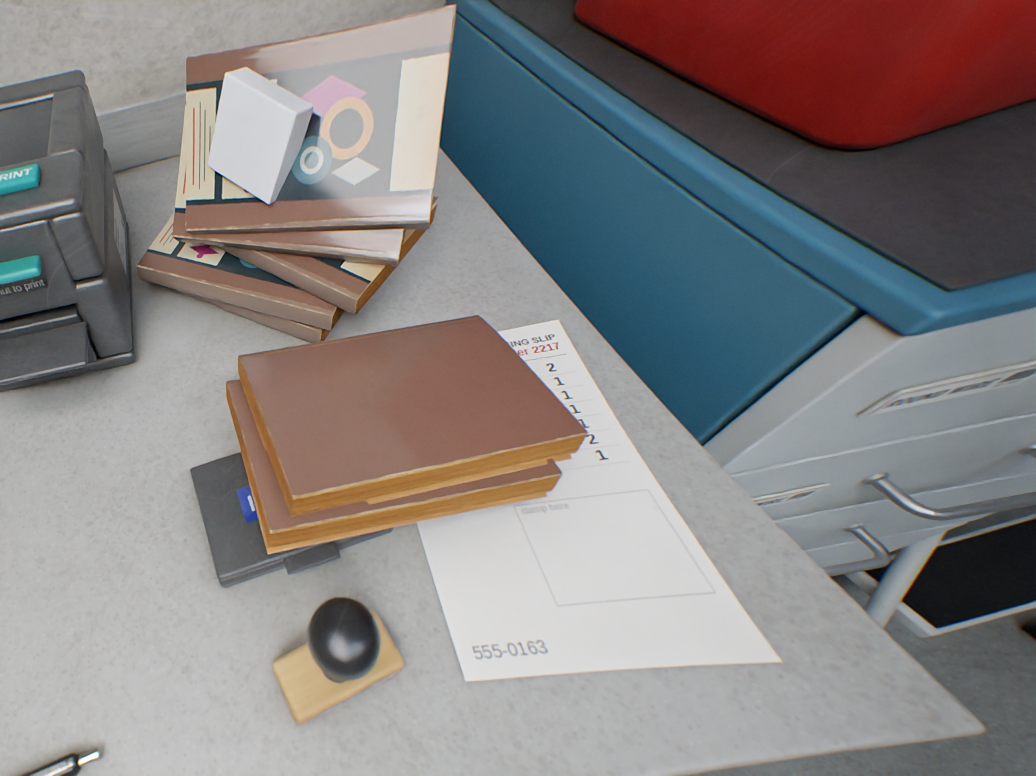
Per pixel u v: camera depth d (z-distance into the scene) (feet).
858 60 0.942
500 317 1.264
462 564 0.956
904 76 0.907
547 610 0.895
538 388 0.999
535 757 0.791
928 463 1.340
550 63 1.357
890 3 0.899
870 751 3.067
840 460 1.229
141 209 1.743
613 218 1.259
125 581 1.036
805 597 0.862
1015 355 0.964
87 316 1.201
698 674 0.822
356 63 1.060
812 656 0.821
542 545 0.955
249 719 0.871
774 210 0.962
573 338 1.199
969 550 2.854
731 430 1.116
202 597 0.996
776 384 1.022
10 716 0.929
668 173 1.113
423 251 1.431
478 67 1.629
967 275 0.826
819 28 0.977
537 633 0.878
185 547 1.057
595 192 1.294
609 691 0.823
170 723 0.885
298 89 1.113
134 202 1.772
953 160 0.950
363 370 1.033
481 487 0.932
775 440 1.079
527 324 1.240
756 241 0.990
